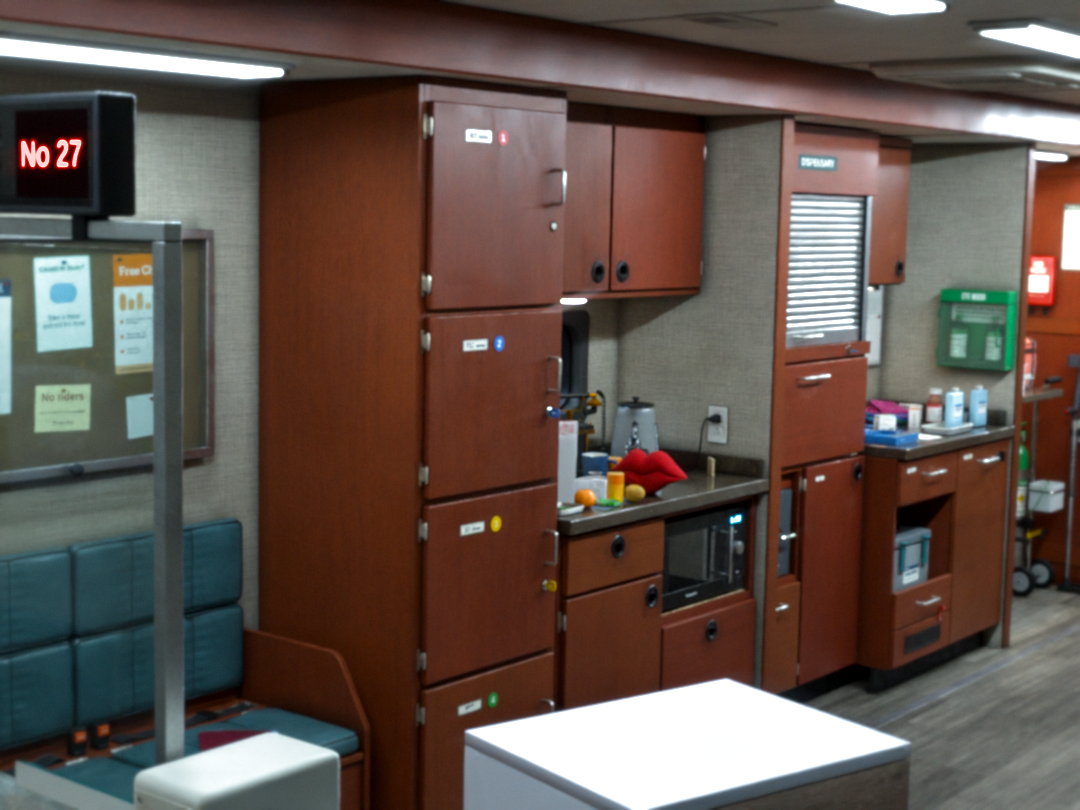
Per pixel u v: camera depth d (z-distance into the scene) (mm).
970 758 5372
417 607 4027
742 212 5188
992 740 5563
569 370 5376
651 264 5052
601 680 4619
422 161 3906
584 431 5073
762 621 5254
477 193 4037
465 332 4046
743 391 5234
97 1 2997
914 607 6113
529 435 4275
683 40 4446
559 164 4276
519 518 4273
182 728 1797
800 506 5713
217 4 3210
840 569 5936
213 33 3209
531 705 4380
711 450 5325
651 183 5016
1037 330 7923
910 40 4330
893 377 6971
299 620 4270
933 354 6851
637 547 4700
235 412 4250
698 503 4885
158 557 1766
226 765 1748
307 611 4249
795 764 2697
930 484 6129
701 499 4896
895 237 6306
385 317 3999
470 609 4152
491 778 2779
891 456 5952
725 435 5278
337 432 4132
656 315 5419
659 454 4805
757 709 2993
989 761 5346
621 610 4665
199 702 4216
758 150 5135
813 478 5725
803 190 5505
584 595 4531
